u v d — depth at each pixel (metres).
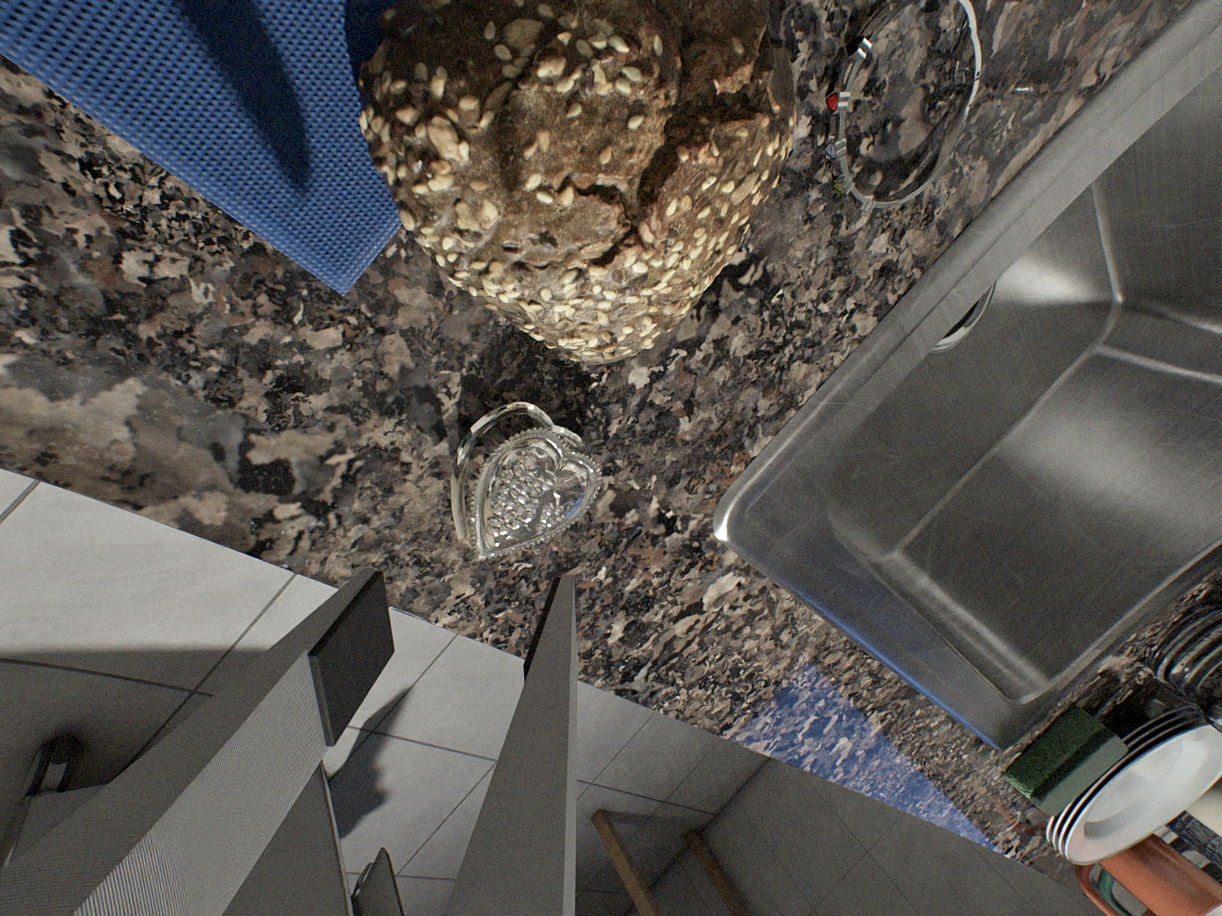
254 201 0.170
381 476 0.225
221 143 0.162
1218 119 0.515
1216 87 0.500
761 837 2.491
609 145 0.164
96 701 1.246
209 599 1.247
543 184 0.167
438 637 1.542
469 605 0.270
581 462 0.240
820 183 0.250
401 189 0.167
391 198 0.184
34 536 1.071
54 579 1.114
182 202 0.167
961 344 0.627
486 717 1.747
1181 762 0.828
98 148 0.157
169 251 0.170
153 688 1.282
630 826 2.352
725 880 2.437
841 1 0.220
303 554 0.226
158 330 0.177
